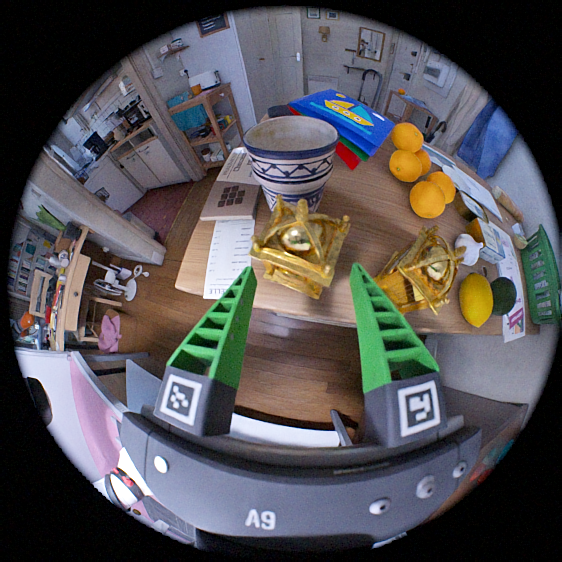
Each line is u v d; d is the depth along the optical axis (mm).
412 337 51
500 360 257
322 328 980
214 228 210
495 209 191
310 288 172
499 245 134
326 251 113
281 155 92
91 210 449
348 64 948
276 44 650
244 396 899
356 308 82
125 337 922
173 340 1015
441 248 93
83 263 500
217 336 64
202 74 463
